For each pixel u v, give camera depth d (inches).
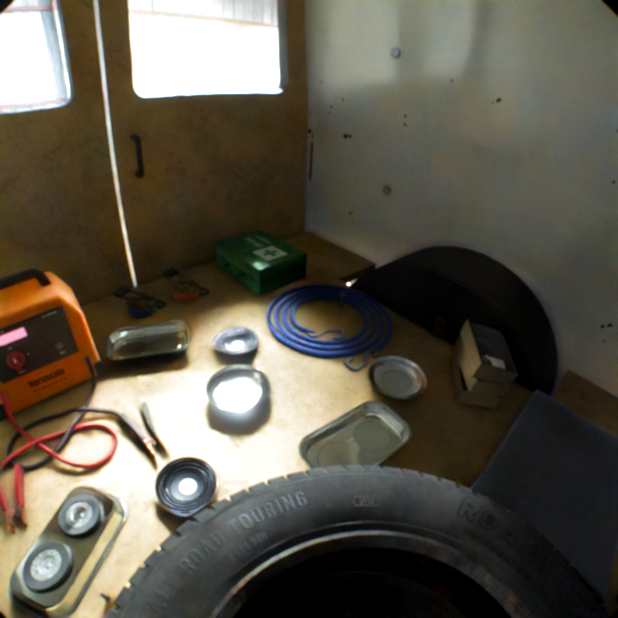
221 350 37.24
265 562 14.88
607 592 18.63
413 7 35.70
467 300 38.22
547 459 26.73
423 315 43.56
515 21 29.24
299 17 44.29
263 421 31.31
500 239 42.89
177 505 23.20
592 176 31.11
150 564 14.25
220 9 186.41
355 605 17.48
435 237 50.14
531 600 13.11
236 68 207.92
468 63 34.94
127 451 27.29
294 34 45.51
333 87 50.15
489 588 13.97
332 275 54.14
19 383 27.73
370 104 47.38
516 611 12.94
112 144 38.04
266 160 54.50
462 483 26.65
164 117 40.66
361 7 40.11
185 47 179.76
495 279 40.49
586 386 36.27
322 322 44.13
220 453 28.20
